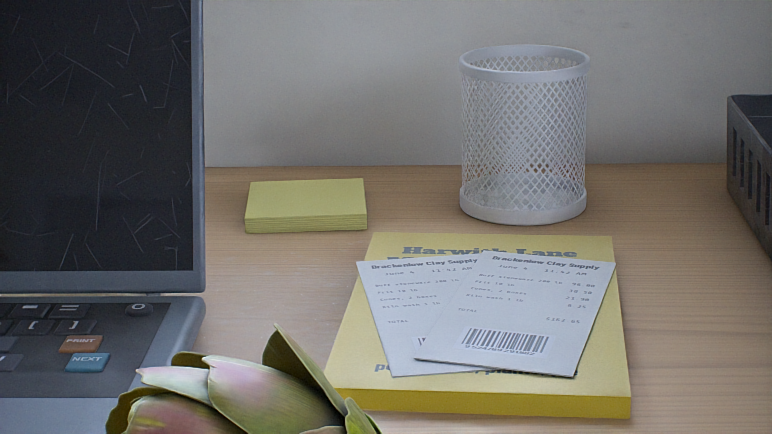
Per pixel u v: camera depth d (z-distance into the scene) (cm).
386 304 71.5
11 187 72.4
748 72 96.8
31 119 72.3
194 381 44.0
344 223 86.0
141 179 72.1
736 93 97.3
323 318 73.0
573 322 68.6
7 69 72.3
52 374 63.4
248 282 78.1
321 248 83.1
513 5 95.9
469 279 74.2
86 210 72.2
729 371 65.9
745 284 76.2
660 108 97.9
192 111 71.9
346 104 98.7
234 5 96.7
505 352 65.3
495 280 74.1
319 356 68.5
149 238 72.1
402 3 96.2
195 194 72.0
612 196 91.3
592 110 98.1
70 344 66.1
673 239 83.3
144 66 72.0
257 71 98.2
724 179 94.3
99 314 70.0
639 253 81.2
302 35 97.2
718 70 96.8
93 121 72.1
